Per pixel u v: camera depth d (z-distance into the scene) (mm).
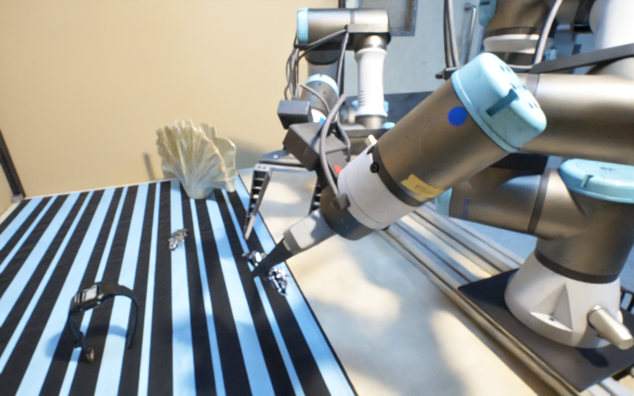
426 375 426
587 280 393
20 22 795
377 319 513
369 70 631
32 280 599
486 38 408
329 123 281
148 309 533
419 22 1886
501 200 411
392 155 237
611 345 411
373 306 538
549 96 248
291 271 620
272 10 987
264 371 431
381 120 628
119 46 883
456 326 500
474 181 424
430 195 242
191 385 414
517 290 454
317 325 501
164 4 885
